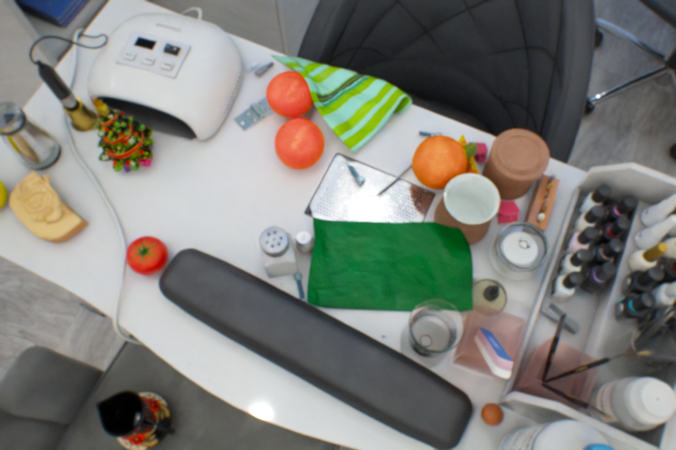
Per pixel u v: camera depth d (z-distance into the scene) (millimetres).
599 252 810
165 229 873
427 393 736
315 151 865
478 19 1118
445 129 941
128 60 878
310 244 837
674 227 794
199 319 788
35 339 1570
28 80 1461
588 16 955
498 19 1090
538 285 840
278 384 786
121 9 1037
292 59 944
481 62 1185
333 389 747
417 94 1336
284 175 908
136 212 884
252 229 873
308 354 751
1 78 1457
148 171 911
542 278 838
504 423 767
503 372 626
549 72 1035
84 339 1570
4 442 914
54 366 957
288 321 769
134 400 940
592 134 1817
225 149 926
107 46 903
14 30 1287
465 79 1244
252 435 1028
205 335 812
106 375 1085
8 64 1403
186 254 810
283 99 891
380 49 1219
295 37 1737
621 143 1804
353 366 747
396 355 763
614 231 804
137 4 1041
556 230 873
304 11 1720
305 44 1148
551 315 808
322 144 875
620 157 1785
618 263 803
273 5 1567
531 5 1017
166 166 915
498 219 875
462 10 1122
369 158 920
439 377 756
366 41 1188
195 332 813
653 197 812
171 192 897
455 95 1295
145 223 877
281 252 763
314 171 911
